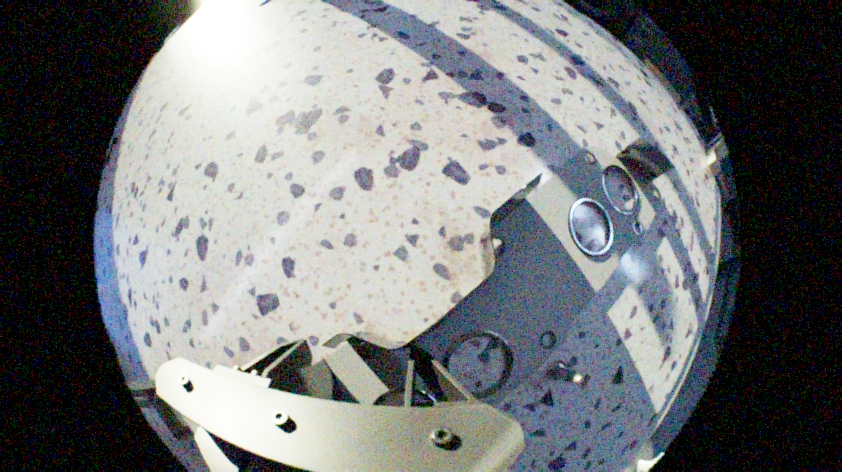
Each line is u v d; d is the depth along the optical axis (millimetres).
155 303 136
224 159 160
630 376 134
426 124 166
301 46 185
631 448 118
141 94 196
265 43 188
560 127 170
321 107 168
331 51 182
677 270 151
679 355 135
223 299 140
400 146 162
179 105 175
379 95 171
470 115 169
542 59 187
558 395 133
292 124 165
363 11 197
